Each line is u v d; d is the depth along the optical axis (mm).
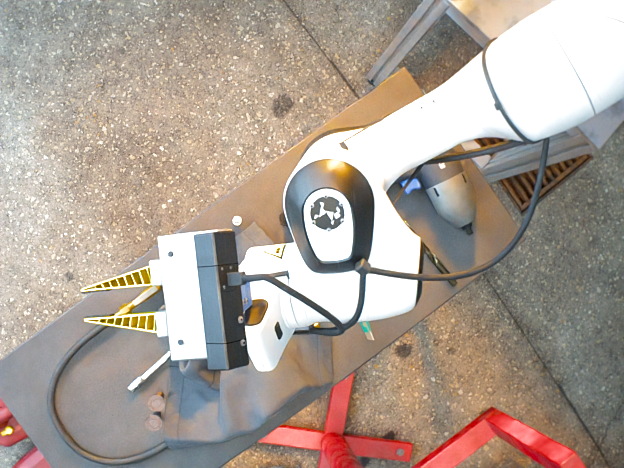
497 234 1163
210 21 1957
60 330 1160
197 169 1948
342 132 856
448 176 1103
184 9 1958
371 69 1852
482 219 1163
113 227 1944
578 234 1943
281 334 799
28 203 1946
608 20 629
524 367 1934
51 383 1146
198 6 1958
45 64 1955
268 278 686
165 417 1148
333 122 1167
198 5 1958
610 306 1938
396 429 1931
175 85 1953
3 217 1945
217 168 1948
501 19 1253
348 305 777
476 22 1253
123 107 1952
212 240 709
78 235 1944
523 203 1949
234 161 1948
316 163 750
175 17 1957
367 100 1168
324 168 744
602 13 632
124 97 1952
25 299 1940
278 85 1953
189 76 1953
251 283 796
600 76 641
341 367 1158
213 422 1128
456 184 1102
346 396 1904
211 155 1948
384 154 838
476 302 1939
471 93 733
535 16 676
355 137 836
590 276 1940
